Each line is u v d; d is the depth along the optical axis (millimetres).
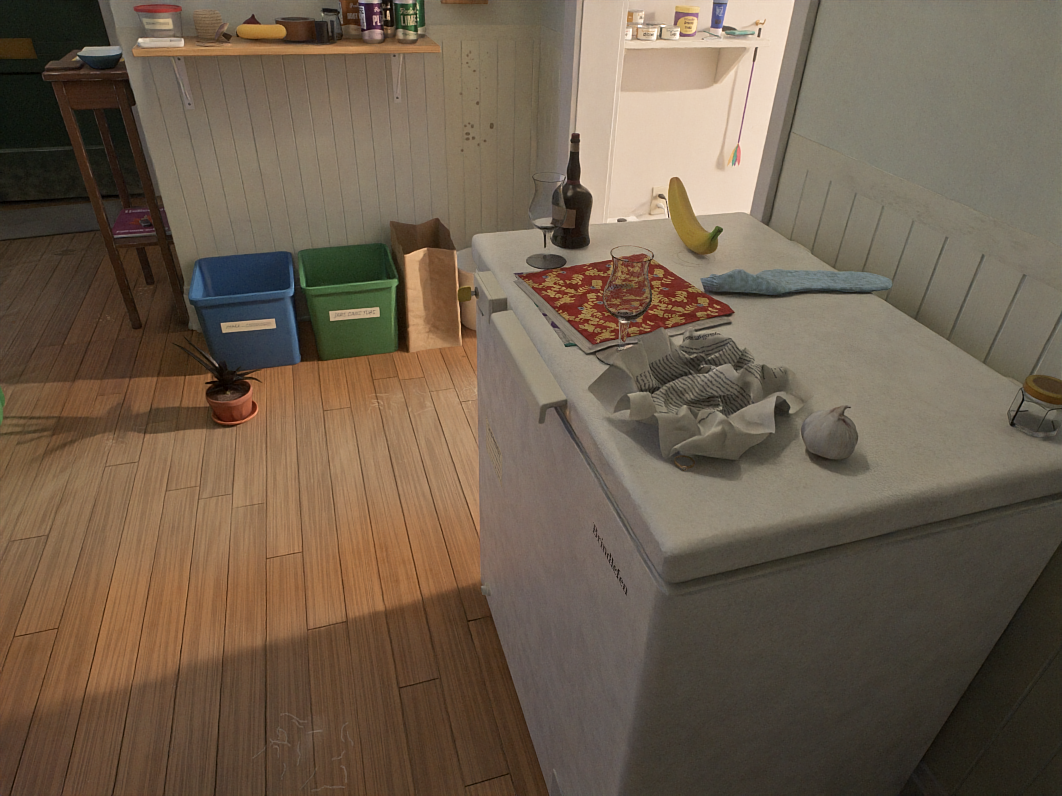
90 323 2549
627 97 2540
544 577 1002
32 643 1447
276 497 1828
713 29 2376
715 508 613
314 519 1767
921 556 693
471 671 1426
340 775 1246
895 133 1003
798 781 923
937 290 970
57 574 1597
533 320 891
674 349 765
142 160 2239
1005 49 832
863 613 722
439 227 2550
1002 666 957
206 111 2167
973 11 863
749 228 1185
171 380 2261
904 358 840
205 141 2209
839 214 1130
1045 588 880
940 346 867
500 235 1123
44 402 2141
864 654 775
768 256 1086
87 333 2490
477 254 1099
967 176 904
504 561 1272
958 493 652
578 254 1069
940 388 787
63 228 3260
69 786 1216
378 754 1279
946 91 915
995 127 858
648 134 2642
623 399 684
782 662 728
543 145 2465
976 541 710
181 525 1735
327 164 2356
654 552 601
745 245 1121
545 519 950
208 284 2416
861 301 965
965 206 909
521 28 2304
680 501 619
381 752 1283
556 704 1044
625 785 797
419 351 2461
